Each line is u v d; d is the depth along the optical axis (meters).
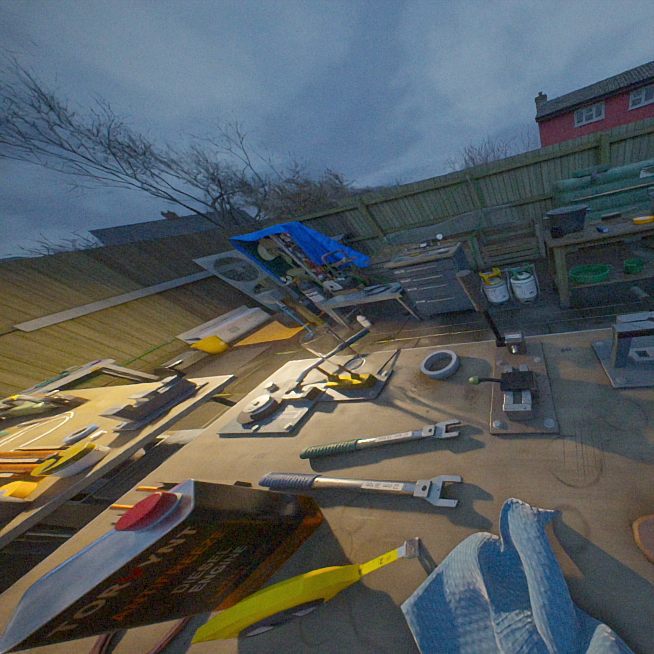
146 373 2.706
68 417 0.863
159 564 0.205
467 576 0.232
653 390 0.388
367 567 0.257
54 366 2.216
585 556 0.240
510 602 0.212
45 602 0.178
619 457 0.312
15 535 0.486
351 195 4.039
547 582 0.209
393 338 2.202
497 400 0.432
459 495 0.314
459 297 2.100
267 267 3.592
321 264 3.535
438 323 2.271
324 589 0.225
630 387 0.399
